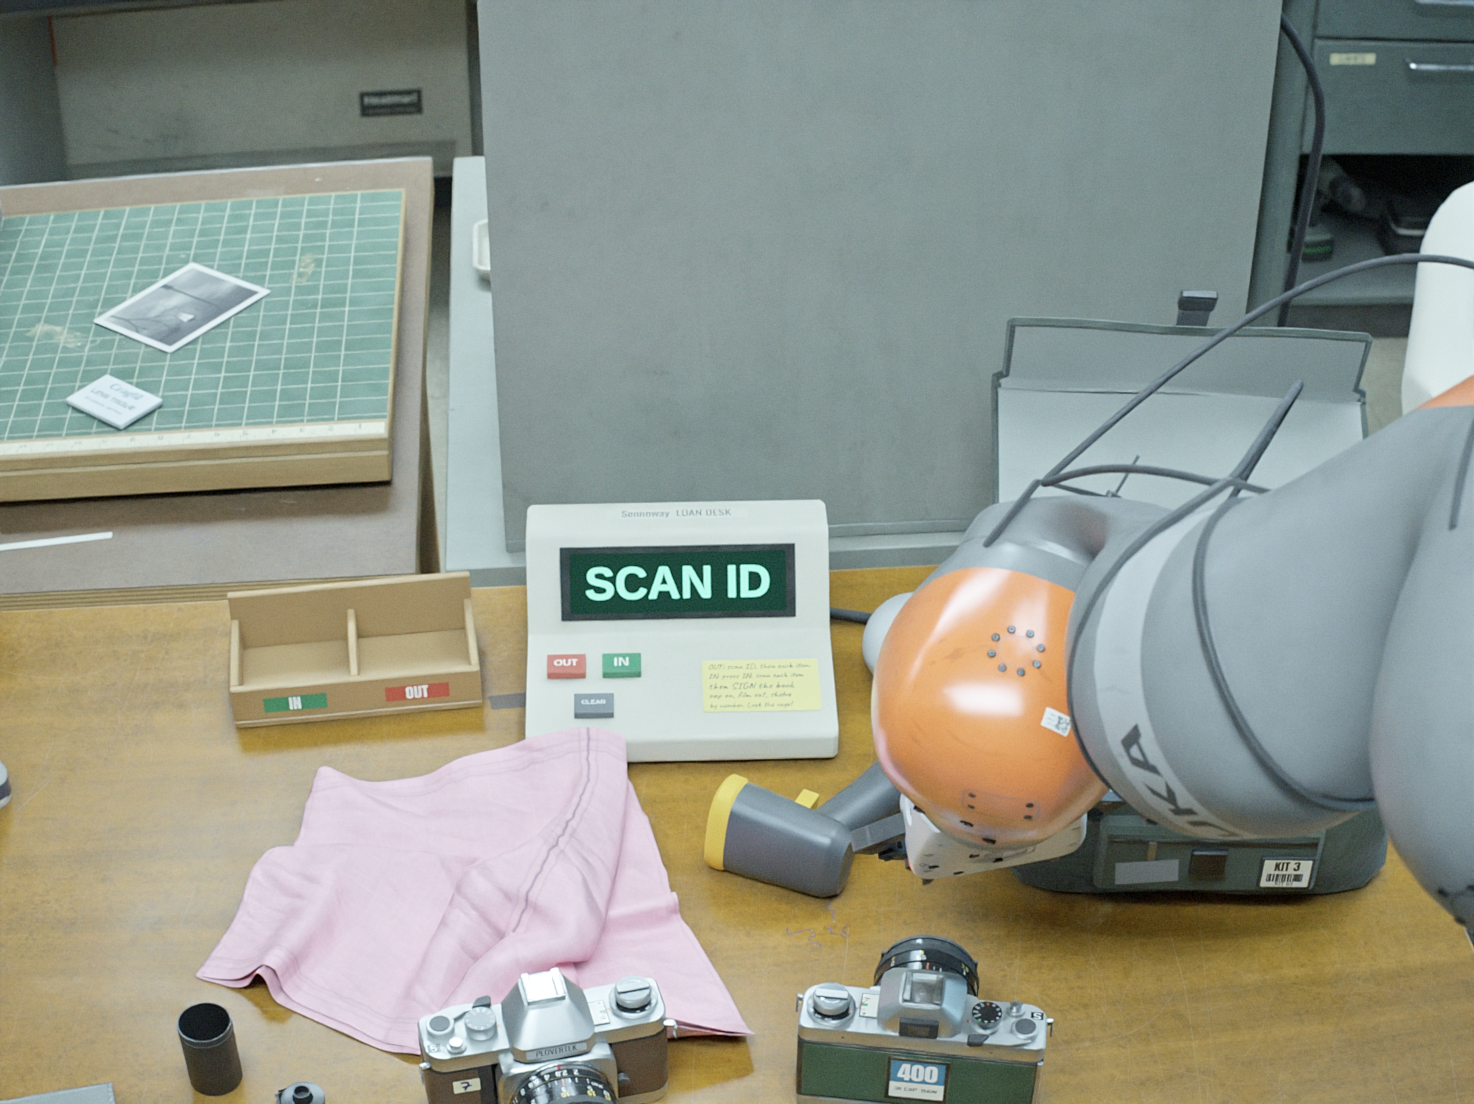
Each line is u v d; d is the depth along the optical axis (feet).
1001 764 3.328
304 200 7.142
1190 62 5.197
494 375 6.526
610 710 5.136
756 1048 4.474
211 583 5.713
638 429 5.645
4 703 5.311
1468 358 6.730
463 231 7.243
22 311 6.584
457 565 5.781
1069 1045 4.477
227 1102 4.327
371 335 6.449
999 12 5.087
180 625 5.569
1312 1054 4.441
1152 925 4.751
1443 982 4.594
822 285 5.460
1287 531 2.754
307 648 5.469
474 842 4.912
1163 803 2.966
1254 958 4.666
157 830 4.963
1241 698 2.768
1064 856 4.748
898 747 3.406
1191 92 5.243
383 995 4.562
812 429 5.692
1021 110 5.236
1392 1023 4.503
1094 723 2.997
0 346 6.419
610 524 5.326
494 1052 4.166
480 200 7.420
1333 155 13.938
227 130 12.973
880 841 4.260
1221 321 5.616
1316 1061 4.425
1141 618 2.902
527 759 5.091
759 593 5.324
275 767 5.144
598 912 4.639
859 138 5.243
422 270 7.034
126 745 5.196
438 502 11.257
